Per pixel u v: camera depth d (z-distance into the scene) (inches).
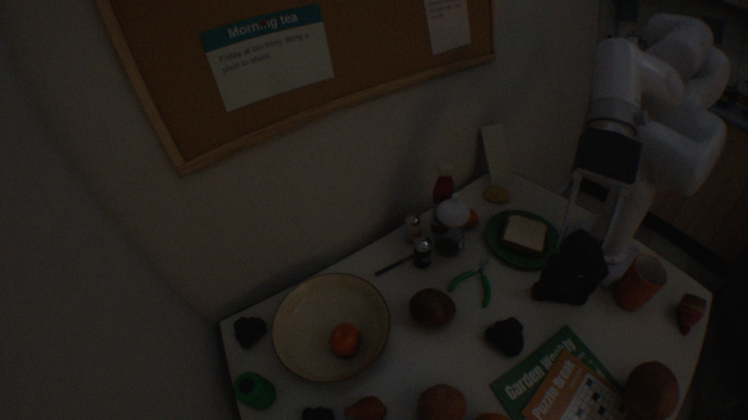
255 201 19.66
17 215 7.33
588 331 11.88
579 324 12.60
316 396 15.47
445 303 16.01
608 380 8.71
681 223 25.73
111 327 10.63
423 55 18.69
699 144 5.73
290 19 13.88
